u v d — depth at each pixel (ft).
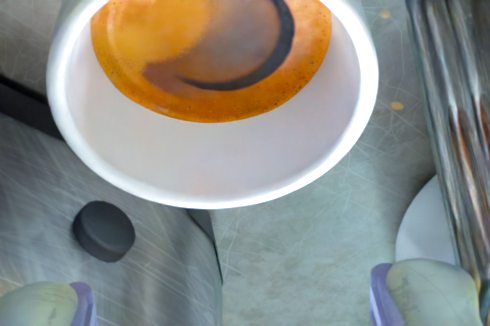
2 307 0.483
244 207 0.992
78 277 0.780
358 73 0.710
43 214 0.796
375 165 0.963
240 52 0.763
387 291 0.485
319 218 1.005
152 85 0.781
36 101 0.870
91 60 0.752
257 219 1.003
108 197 0.848
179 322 0.826
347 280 1.063
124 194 0.862
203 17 0.743
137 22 0.744
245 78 0.779
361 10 0.685
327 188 0.980
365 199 0.991
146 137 0.780
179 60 0.767
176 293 0.842
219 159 0.786
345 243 1.028
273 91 0.786
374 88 0.705
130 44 0.757
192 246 0.895
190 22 0.745
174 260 0.862
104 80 0.767
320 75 0.770
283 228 1.012
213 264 0.922
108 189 0.854
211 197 0.767
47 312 0.475
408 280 0.483
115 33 0.750
